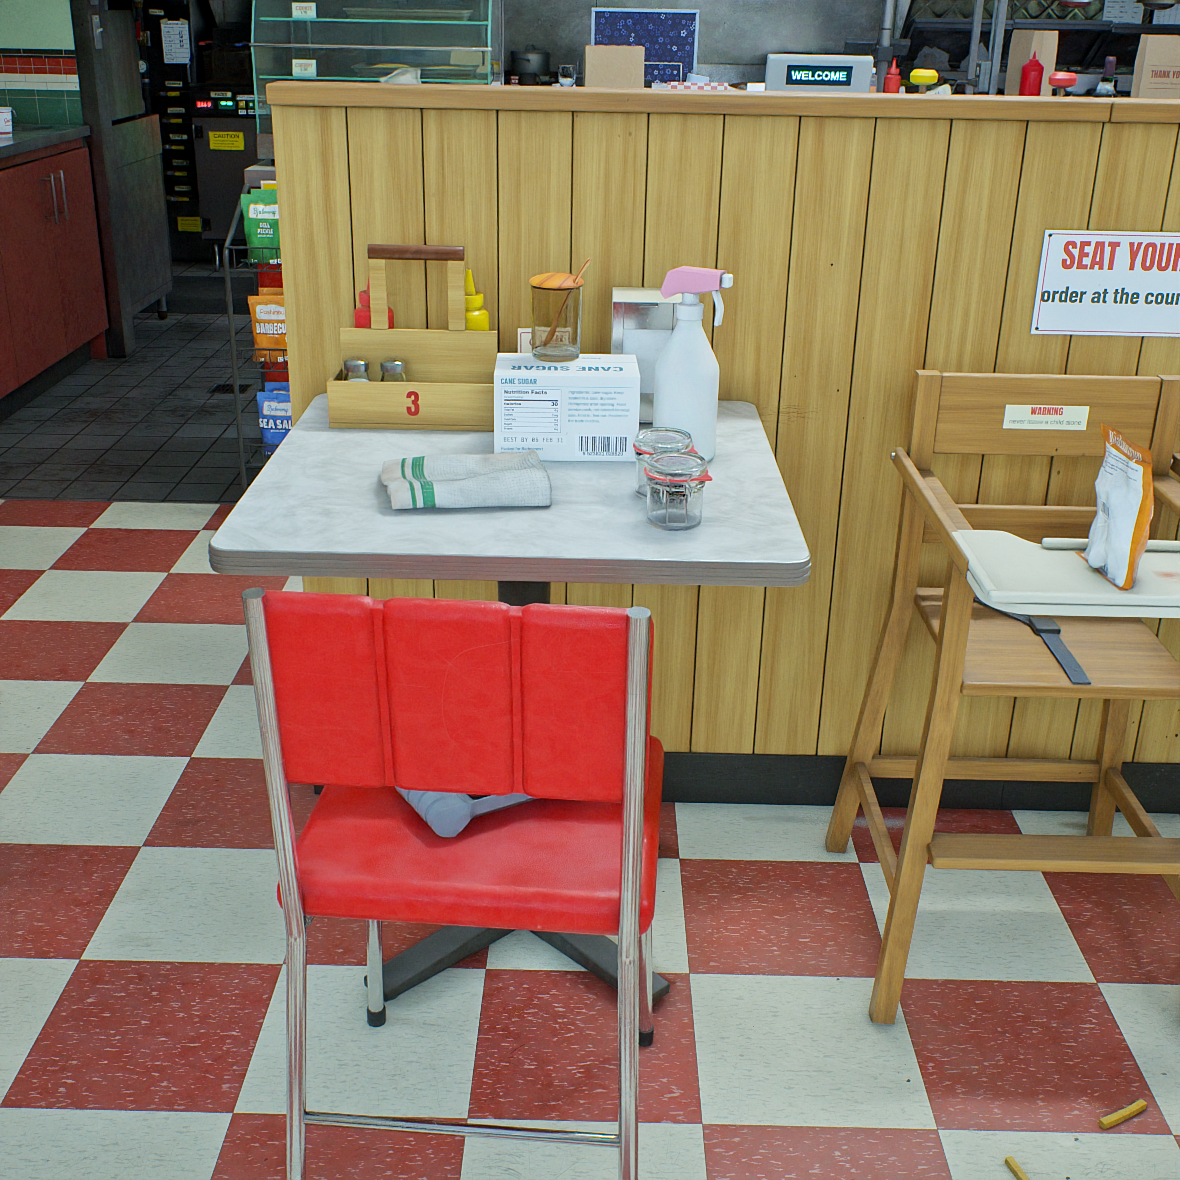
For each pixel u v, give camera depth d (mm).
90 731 2752
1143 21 7492
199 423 4730
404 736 1336
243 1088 1863
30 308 4722
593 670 1281
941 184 2128
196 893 2264
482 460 1833
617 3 7489
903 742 2500
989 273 2179
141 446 4479
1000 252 2166
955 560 1705
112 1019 1983
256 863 2345
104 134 5253
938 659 1862
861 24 7515
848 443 2288
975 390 2020
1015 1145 1795
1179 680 1878
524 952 2139
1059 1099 1872
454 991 2052
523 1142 1784
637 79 3989
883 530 2345
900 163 2117
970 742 2499
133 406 4908
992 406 2029
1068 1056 1949
